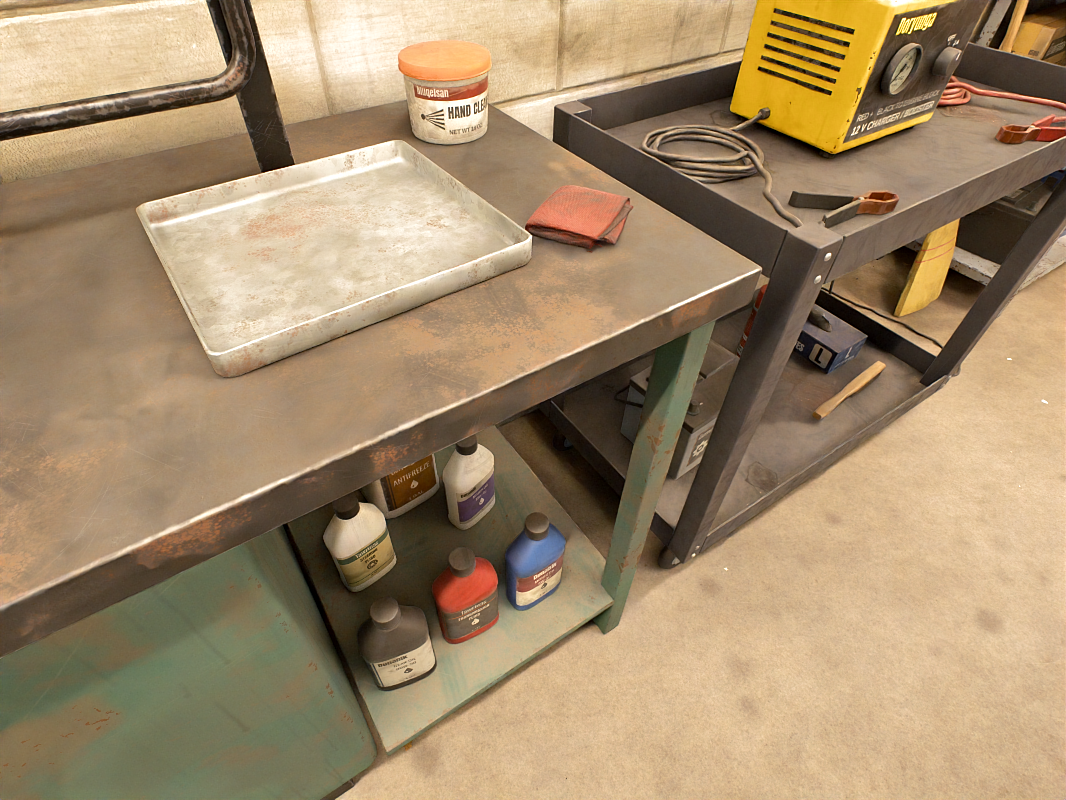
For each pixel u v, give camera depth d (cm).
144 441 40.7
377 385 44.8
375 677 90.5
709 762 102.0
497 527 116.3
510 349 47.8
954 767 101.8
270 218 61.7
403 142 69.7
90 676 44.0
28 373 45.4
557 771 100.9
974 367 174.1
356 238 59.1
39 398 43.5
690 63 115.5
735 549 131.1
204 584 44.7
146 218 59.3
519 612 104.2
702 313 55.3
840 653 115.3
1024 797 98.8
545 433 154.7
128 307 51.3
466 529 115.9
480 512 115.7
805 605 122.1
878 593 124.1
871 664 113.9
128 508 36.9
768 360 75.0
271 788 75.4
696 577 126.3
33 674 40.7
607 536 133.2
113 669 44.9
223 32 56.8
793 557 129.8
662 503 122.8
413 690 94.9
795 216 79.6
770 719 106.9
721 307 56.7
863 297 198.3
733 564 128.5
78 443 40.5
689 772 101.0
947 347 139.8
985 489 143.1
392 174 69.2
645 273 55.6
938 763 102.2
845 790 99.3
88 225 61.0
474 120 74.8
